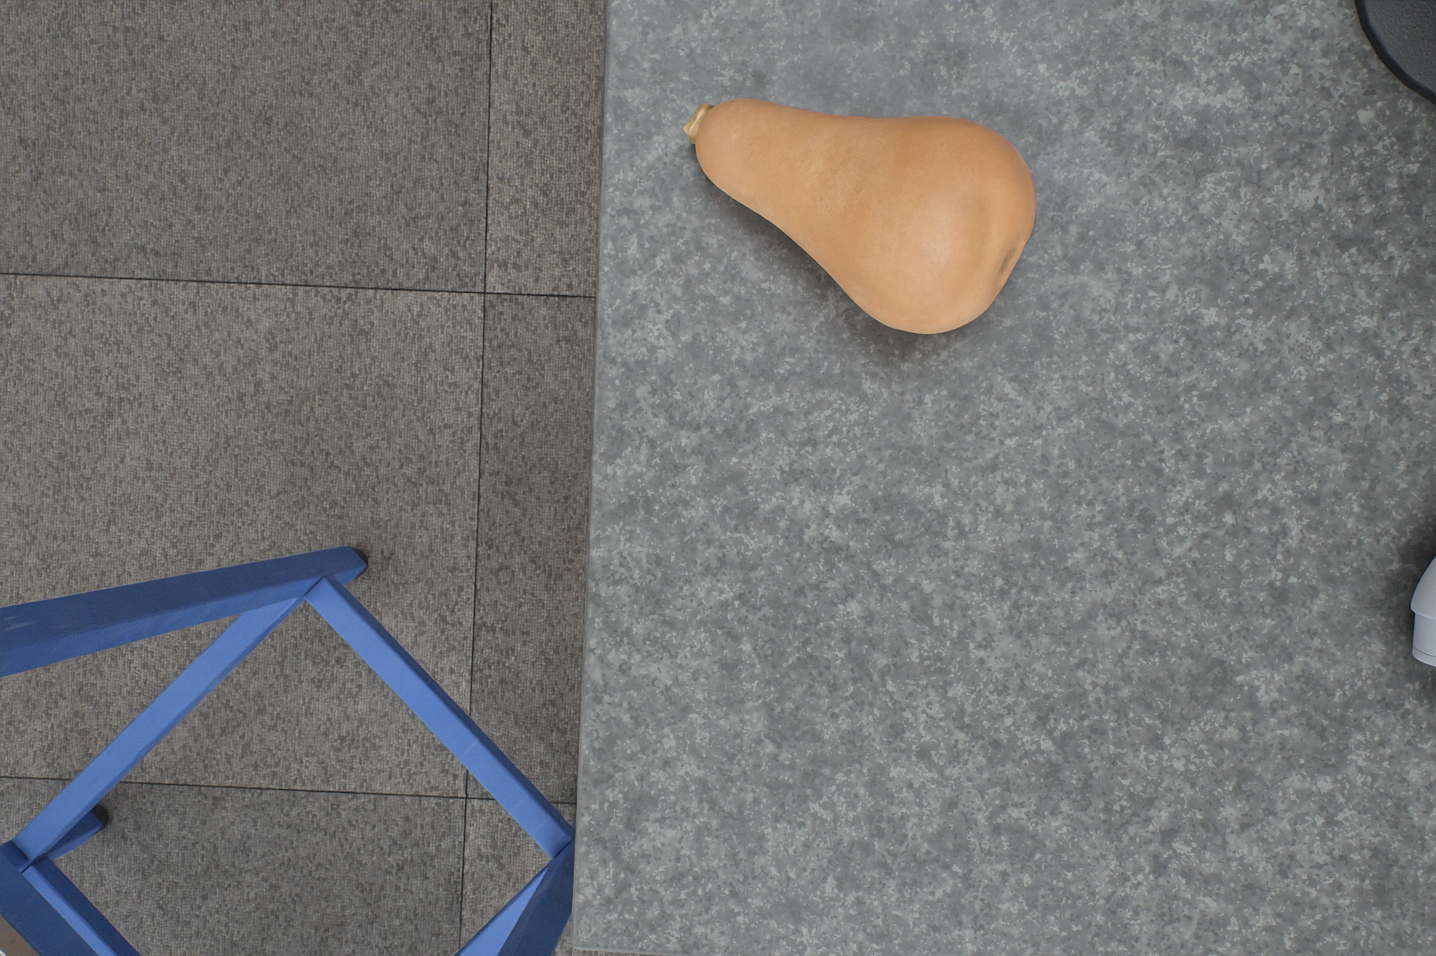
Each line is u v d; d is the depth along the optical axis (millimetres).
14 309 1222
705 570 440
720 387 438
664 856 444
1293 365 424
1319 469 425
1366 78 420
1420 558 423
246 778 1219
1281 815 429
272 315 1205
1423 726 425
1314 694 427
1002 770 435
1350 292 422
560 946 1203
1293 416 425
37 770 1233
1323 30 421
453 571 1200
